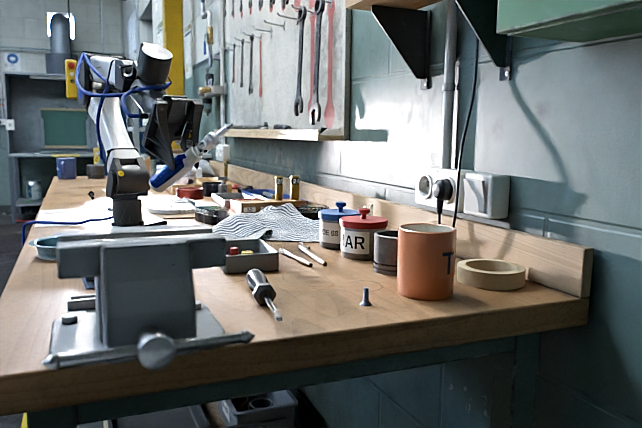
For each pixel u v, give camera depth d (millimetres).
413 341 693
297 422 1976
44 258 989
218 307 733
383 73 1323
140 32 5963
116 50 7783
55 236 1068
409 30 1133
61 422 587
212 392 645
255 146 2292
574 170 827
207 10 2744
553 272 836
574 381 845
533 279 874
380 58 1333
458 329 717
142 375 572
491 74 982
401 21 1124
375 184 1382
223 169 2692
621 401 772
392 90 1289
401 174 1269
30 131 7358
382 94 1331
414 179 1221
